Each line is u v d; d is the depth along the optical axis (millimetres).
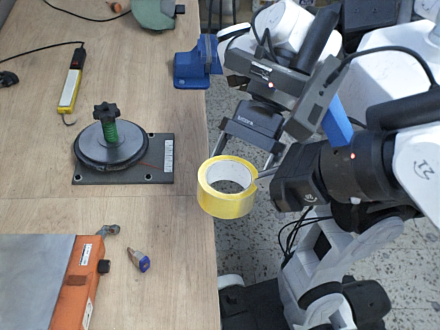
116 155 1081
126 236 1001
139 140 1125
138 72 1472
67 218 1028
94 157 1072
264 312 1647
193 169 1166
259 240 2073
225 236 2076
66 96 1306
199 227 1031
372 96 739
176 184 1124
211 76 3031
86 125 1264
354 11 823
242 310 1602
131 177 1116
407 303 1903
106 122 1056
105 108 1052
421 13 675
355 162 466
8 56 1478
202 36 1428
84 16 1706
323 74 470
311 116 432
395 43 729
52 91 1365
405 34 749
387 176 455
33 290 804
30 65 1453
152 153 1183
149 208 1062
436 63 687
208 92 2896
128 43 1596
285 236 2099
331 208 1049
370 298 1520
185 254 976
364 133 477
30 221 1018
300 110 430
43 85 1383
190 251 983
